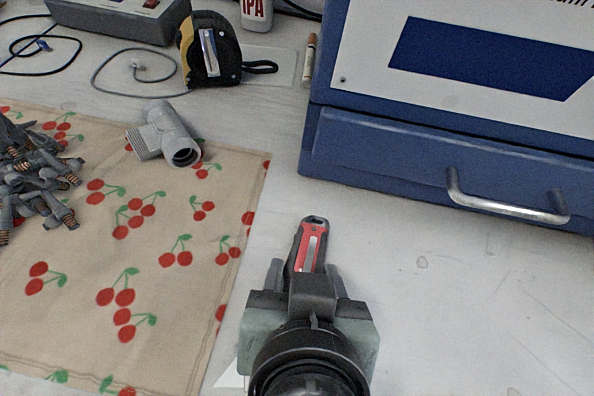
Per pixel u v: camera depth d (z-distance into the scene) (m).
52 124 0.325
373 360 0.149
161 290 0.238
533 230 0.305
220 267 0.253
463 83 0.186
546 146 0.215
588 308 0.263
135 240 0.259
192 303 0.234
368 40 0.175
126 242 0.257
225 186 0.300
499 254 0.286
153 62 0.404
